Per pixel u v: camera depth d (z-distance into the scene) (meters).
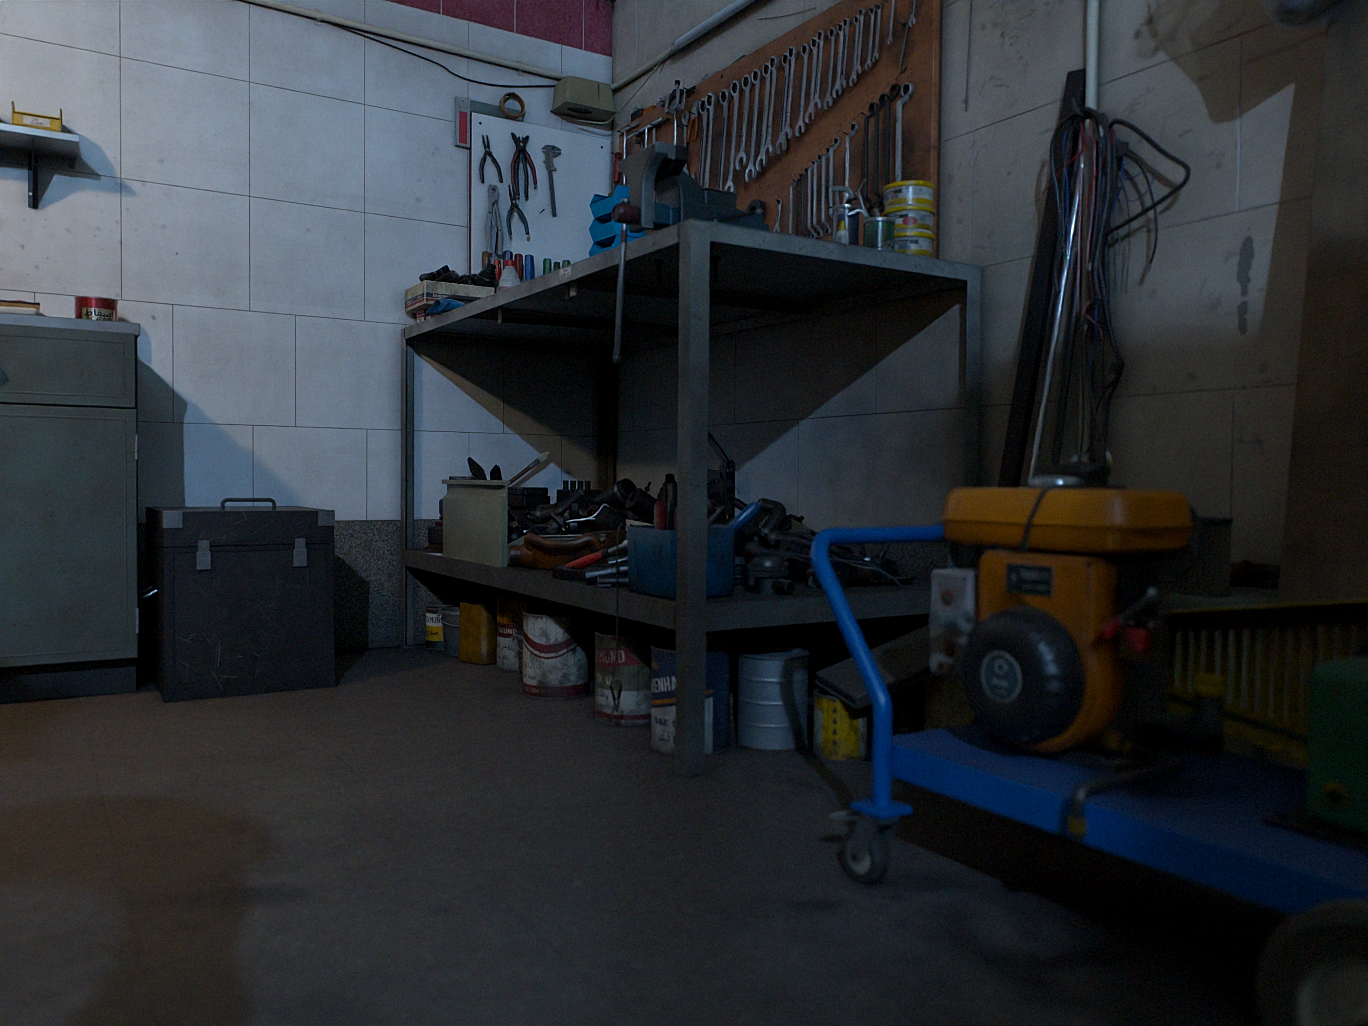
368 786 1.828
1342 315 1.538
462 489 2.930
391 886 1.382
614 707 2.124
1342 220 1.553
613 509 2.896
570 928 1.257
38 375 2.428
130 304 2.926
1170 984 1.130
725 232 1.917
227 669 2.556
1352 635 1.481
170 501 2.993
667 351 3.398
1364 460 1.492
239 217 3.069
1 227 2.763
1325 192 1.578
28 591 2.428
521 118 3.513
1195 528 1.672
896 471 2.512
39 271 2.810
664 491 3.189
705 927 1.264
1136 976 1.148
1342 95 1.572
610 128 3.701
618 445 3.681
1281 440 1.744
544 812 1.694
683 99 3.193
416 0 3.325
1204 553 1.671
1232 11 1.809
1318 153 1.593
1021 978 1.141
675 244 2.076
